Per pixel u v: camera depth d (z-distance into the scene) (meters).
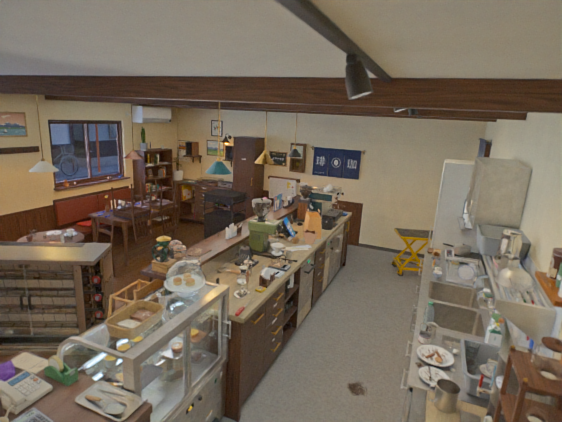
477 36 0.855
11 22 0.959
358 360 3.601
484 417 1.836
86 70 2.117
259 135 7.210
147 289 3.208
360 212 6.727
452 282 3.393
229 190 6.543
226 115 7.406
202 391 2.428
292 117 6.871
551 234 2.018
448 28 0.797
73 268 3.272
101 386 1.851
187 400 2.274
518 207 2.698
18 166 5.031
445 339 2.540
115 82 2.373
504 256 2.230
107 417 1.672
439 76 1.593
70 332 3.736
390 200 6.474
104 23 0.916
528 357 1.420
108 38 1.111
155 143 7.402
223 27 0.894
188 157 7.967
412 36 0.887
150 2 0.718
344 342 3.881
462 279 3.415
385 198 6.501
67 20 0.904
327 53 1.175
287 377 3.316
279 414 2.899
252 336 2.859
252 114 7.178
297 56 1.262
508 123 3.839
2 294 3.400
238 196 6.162
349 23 0.798
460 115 3.236
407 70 1.462
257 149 6.914
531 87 1.523
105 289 3.585
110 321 2.003
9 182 4.954
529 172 2.627
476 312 2.894
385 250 6.688
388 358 3.655
